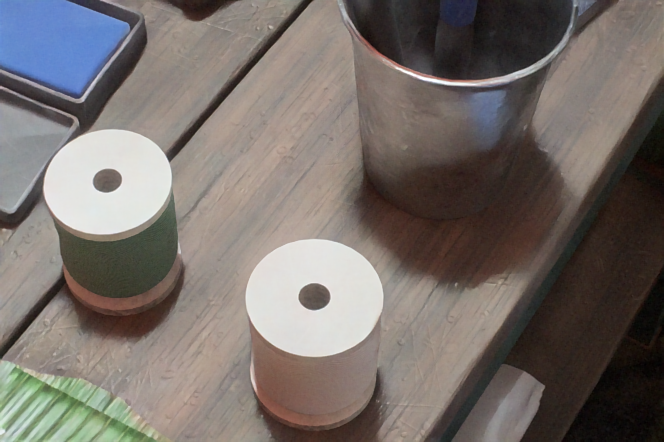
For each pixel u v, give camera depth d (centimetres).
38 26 55.6
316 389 45.4
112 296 49.1
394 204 52.5
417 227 52.3
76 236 46.8
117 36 55.4
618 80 56.5
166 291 50.2
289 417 47.4
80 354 49.1
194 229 52.1
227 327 49.8
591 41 57.6
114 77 55.0
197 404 48.1
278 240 51.9
